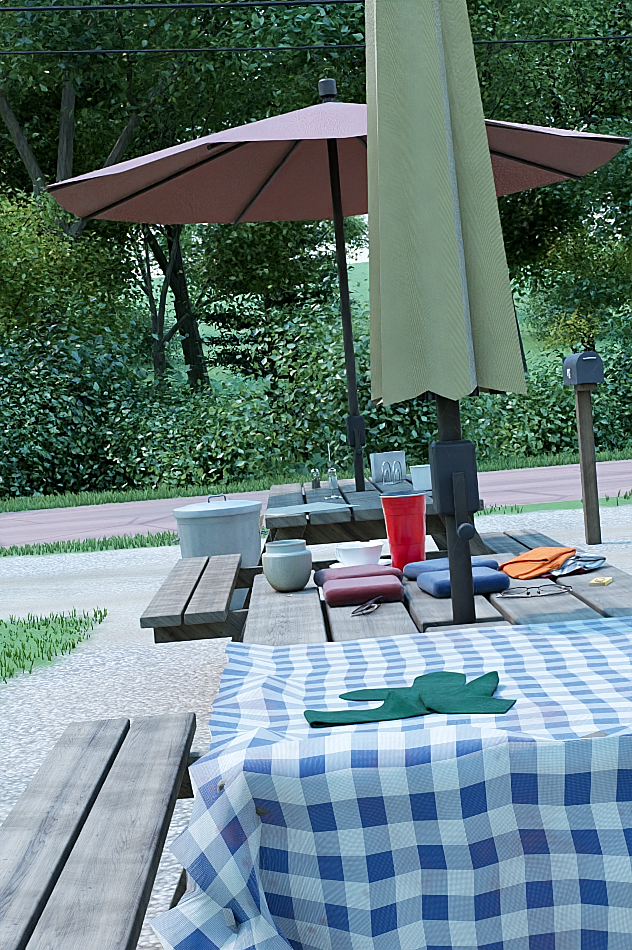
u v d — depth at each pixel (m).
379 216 2.296
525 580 2.850
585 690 1.813
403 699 1.773
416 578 2.957
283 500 5.657
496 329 2.299
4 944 1.948
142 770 2.826
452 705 1.769
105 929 1.972
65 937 1.955
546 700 1.775
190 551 8.072
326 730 1.713
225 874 1.499
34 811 2.596
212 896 1.523
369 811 1.512
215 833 1.512
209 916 1.528
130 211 6.274
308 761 1.528
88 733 3.195
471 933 1.527
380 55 2.302
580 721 1.652
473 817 1.520
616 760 1.518
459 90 2.301
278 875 1.549
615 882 1.522
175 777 2.762
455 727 1.571
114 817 2.515
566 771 1.517
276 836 1.537
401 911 1.521
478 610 2.525
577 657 2.028
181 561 6.594
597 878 1.523
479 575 2.718
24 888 2.174
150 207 6.292
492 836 1.522
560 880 1.525
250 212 6.720
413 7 2.296
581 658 2.018
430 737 1.553
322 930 1.546
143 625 4.928
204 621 4.931
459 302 2.283
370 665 2.097
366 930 1.514
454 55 2.301
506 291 2.297
